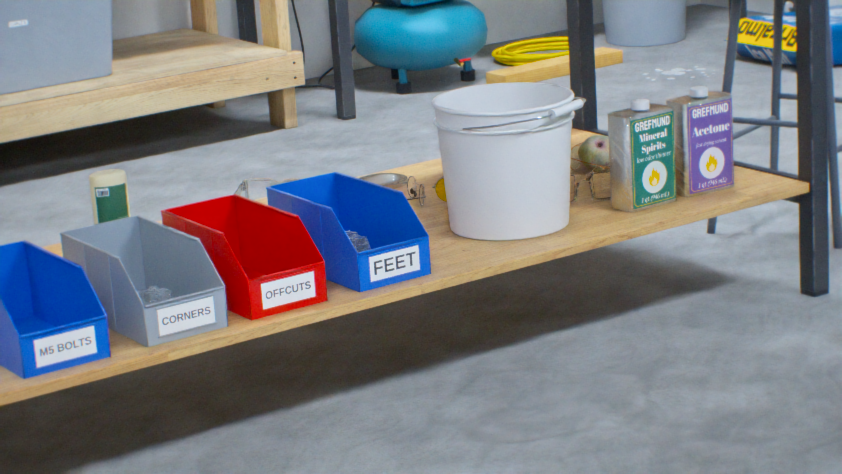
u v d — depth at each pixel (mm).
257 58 5421
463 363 3632
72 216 4805
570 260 4199
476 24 5892
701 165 3759
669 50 6281
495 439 3271
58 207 4895
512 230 3555
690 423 3284
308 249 3307
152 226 3347
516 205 3541
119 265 3147
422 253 3382
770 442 3186
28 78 5149
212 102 5878
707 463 3121
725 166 3789
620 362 3584
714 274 4044
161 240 3330
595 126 4356
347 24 5564
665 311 3840
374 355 3705
